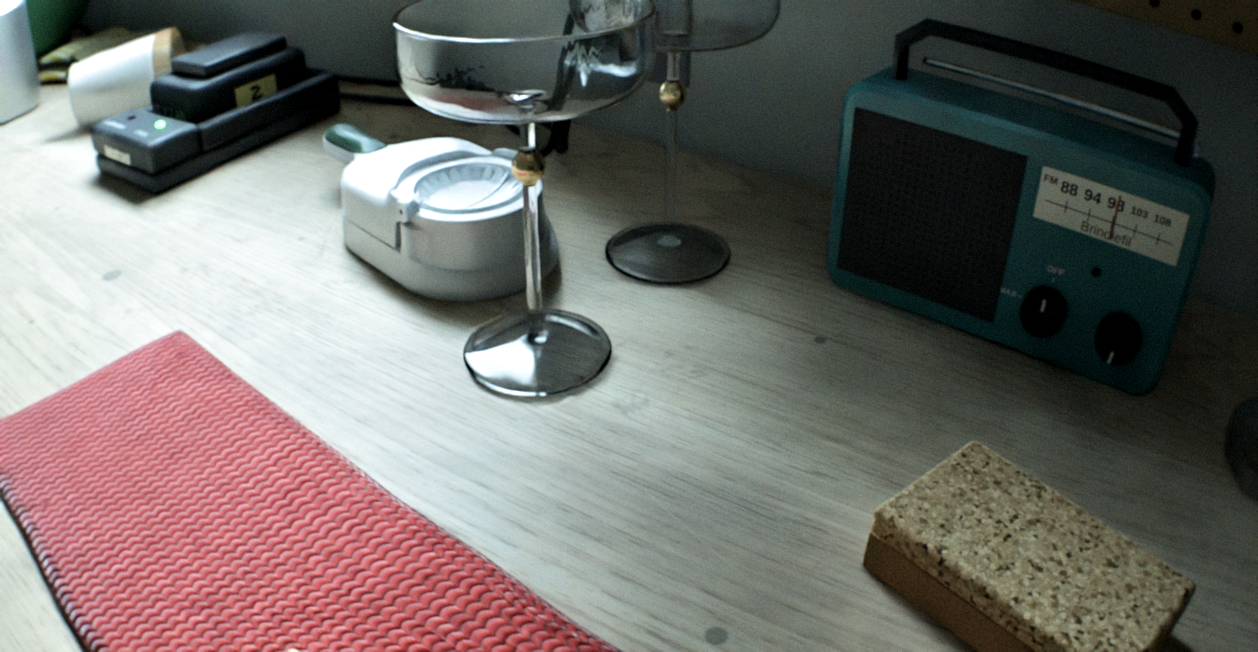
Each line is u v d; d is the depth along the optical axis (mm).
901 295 470
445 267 472
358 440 380
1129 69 466
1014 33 497
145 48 714
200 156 621
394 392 409
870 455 377
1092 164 376
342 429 386
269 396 404
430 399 406
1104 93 482
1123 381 408
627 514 348
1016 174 402
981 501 310
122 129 609
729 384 419
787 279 501
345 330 452
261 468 358
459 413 398
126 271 504
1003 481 319
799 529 341
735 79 617
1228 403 404
